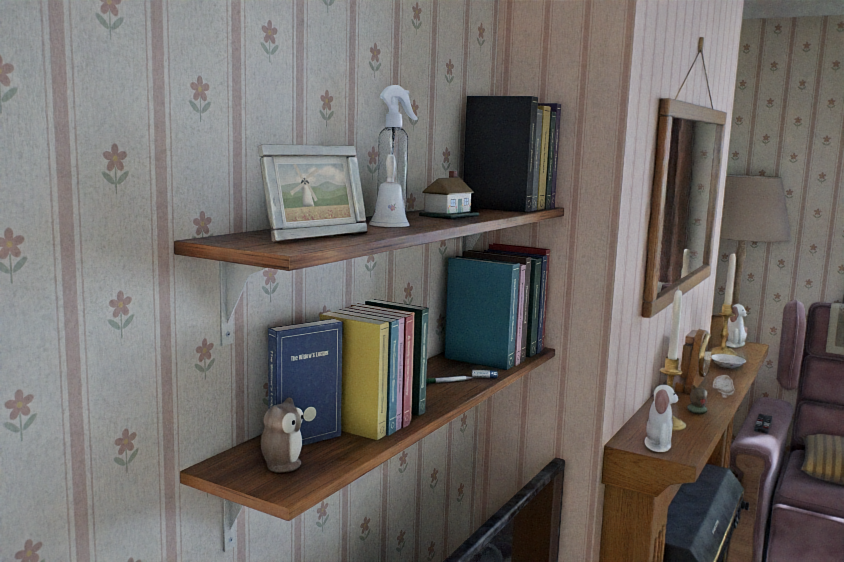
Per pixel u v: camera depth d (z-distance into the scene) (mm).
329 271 1272
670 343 1836
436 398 1355
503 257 1568
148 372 971
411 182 1462
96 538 932
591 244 1661
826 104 3645
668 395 1684
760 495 2767
